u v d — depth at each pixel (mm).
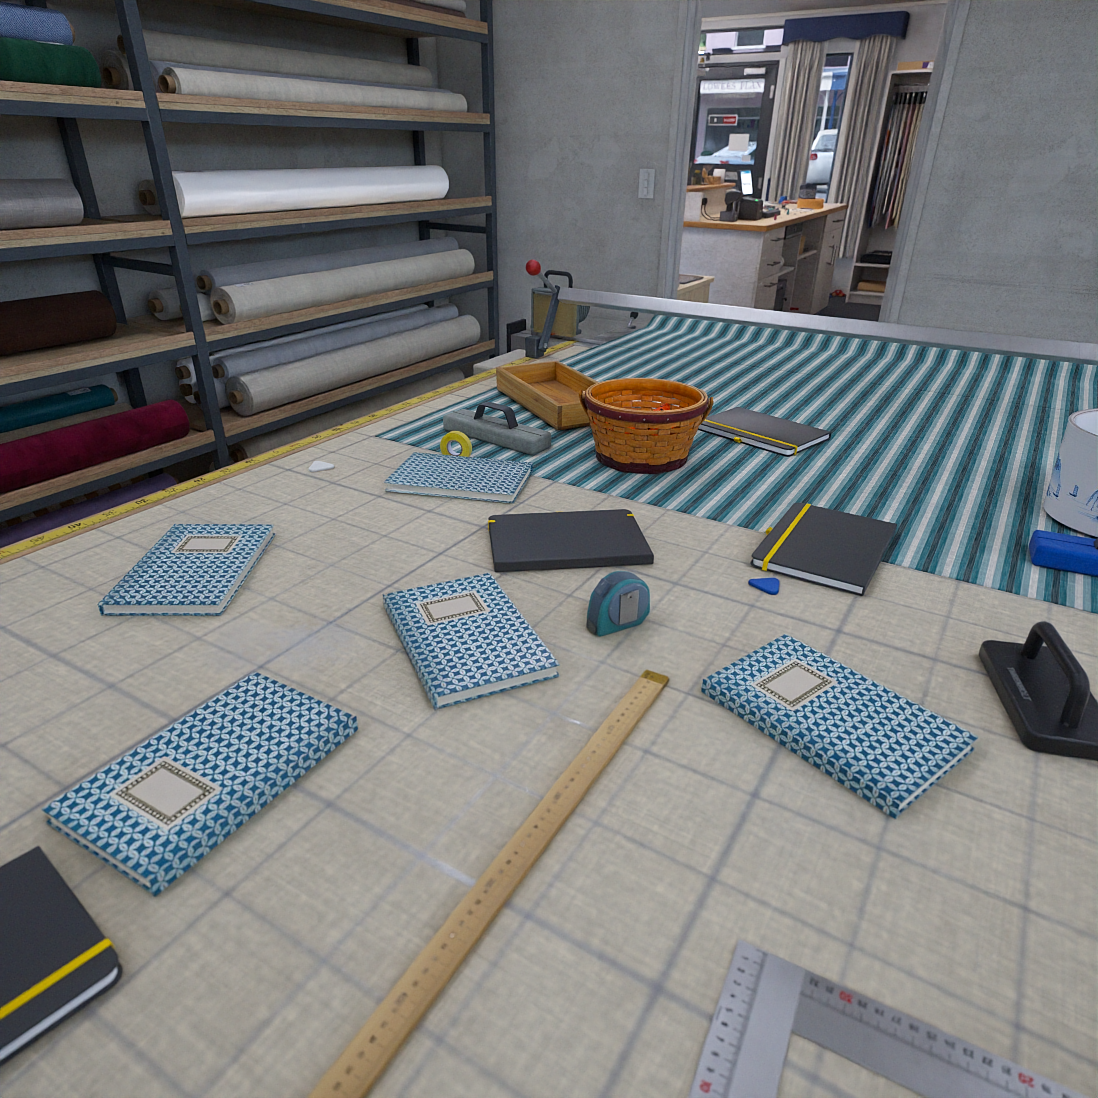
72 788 670
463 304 4260
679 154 3379
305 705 742
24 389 2166
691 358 2016
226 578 952
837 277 8054
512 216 3900
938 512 1187
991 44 2714
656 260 3602
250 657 838
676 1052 483
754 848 620
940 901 581
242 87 2512
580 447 1421
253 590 961
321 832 629
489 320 3948
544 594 960
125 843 598
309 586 971
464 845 619
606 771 692
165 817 620
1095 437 1076
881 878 598
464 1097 460
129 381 2847
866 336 1641
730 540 1097
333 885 585
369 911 566
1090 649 873
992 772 700
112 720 747
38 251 2114
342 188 3135
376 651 849
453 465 1289
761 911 570
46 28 2095
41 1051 483
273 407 2998
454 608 897
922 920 567
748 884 591
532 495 1227
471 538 1093
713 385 1792
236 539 1044
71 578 982
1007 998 519
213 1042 486
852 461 1373
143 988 516
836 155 7581
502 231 3962
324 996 511
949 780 690
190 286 2499
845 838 631
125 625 890
